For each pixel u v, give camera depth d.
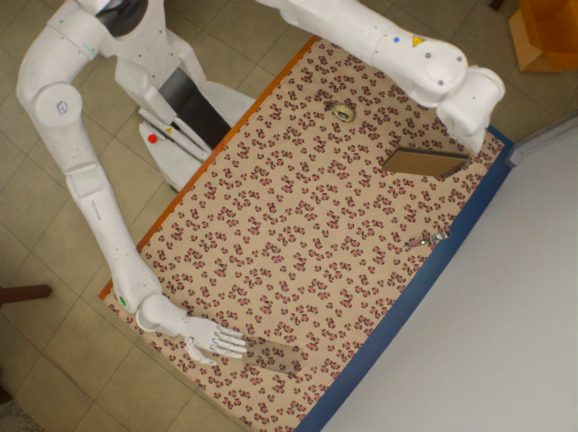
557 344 0.441
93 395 1.693
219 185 1.055
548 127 0.879
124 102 1.872
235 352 0.998
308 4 0.566
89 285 1.759
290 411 0.976
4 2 1.979
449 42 1.887
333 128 1.070
